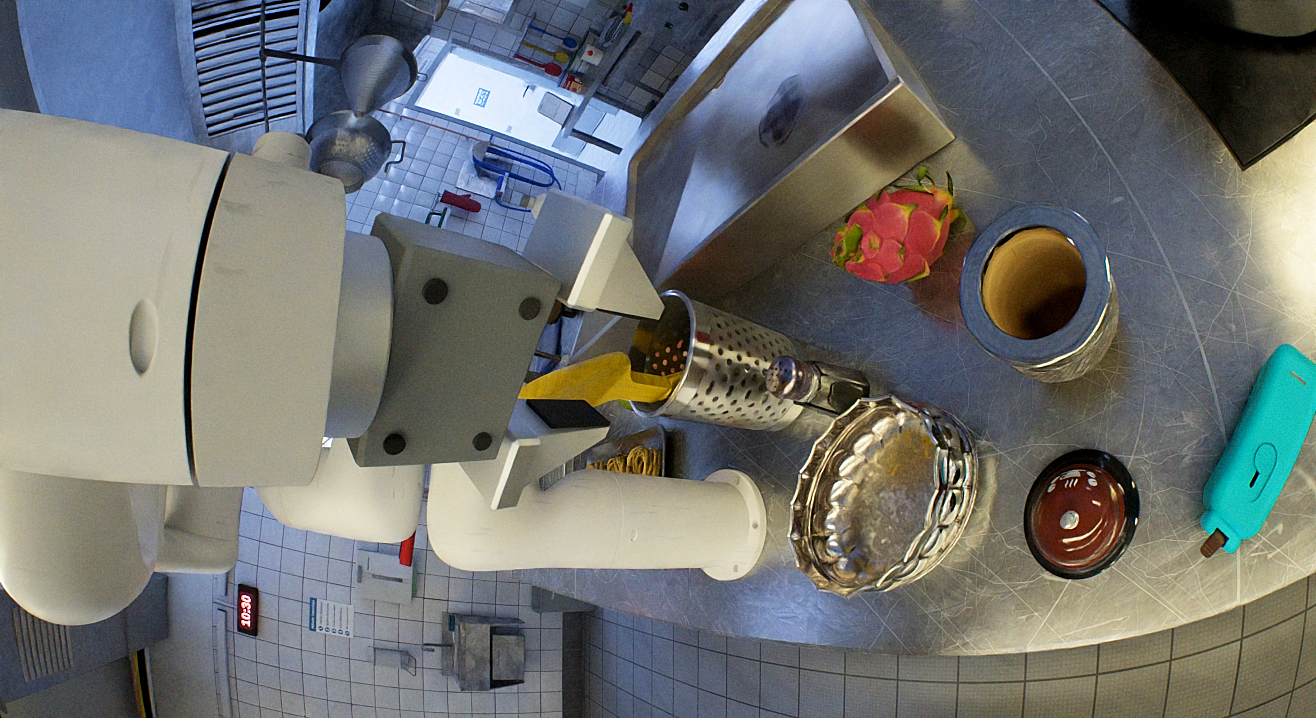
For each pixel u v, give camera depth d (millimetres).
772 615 399
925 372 335
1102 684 523
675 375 386
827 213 446
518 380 130
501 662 2116
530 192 3805
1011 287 229
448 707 2039
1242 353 118
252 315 56
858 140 356
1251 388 109
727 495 459
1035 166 268
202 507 249
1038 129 265
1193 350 151
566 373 281
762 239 490
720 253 514
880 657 1086
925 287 350
